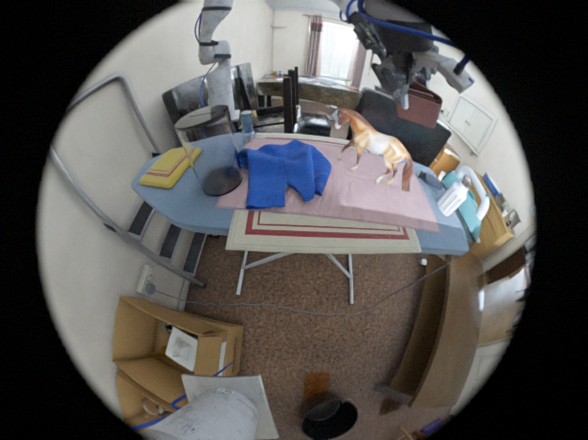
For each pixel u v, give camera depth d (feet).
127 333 1.247
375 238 0.958
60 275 0.436
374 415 1.786
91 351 0.550
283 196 1.040
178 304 2.956
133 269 1.755
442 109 3.865
